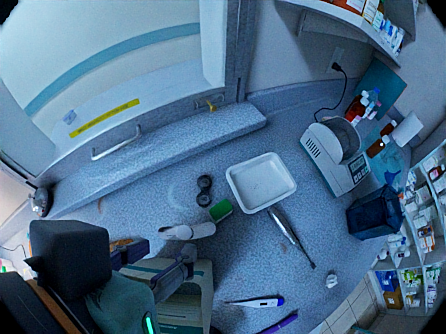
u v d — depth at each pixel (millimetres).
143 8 779
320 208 323
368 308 559
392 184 347
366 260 236
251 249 281
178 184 353
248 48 239
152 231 293
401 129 423
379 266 672
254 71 334
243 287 239
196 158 391
